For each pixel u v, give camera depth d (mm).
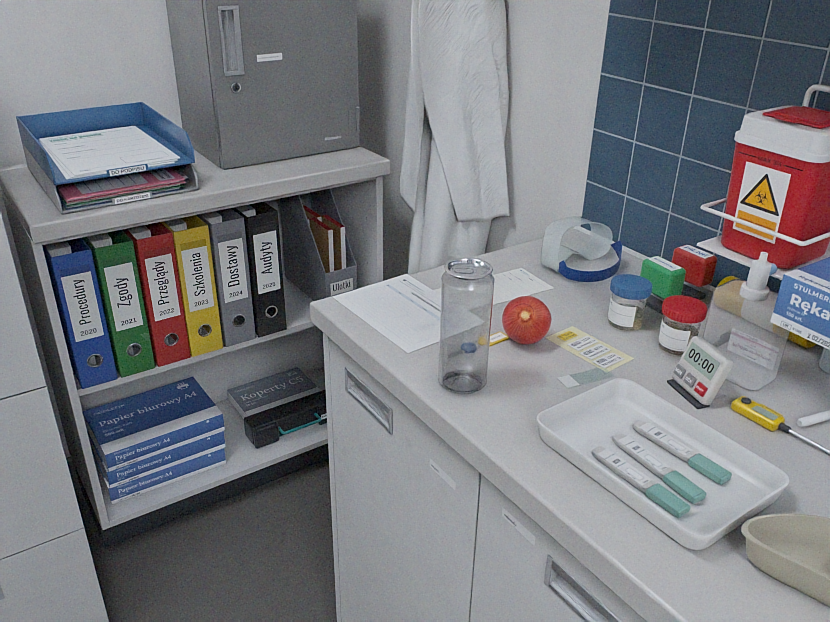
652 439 903
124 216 1506
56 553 1470
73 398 1642
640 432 916
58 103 1724
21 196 1549
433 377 1025
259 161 1757
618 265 1319
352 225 2023
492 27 1490
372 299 1218
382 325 1145
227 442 2098
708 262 1189
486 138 1586
